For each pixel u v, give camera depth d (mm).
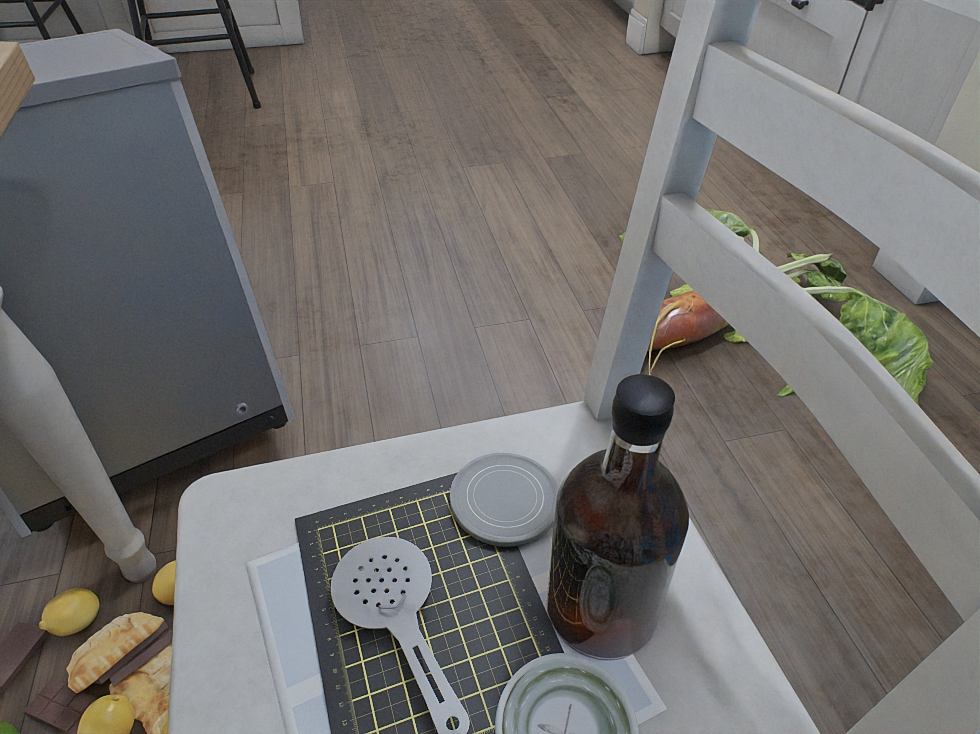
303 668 525
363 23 2990
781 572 1089
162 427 1088
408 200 1918
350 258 1715
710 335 1461
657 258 582
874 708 393
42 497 1034
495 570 580
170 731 495
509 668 521
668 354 1456
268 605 561
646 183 556
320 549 595
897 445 370
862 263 1693
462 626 545
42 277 911
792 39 1943
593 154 2115
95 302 958
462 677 517
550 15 3066
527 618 550
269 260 1708
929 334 1501
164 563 1102
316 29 2932
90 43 1067
